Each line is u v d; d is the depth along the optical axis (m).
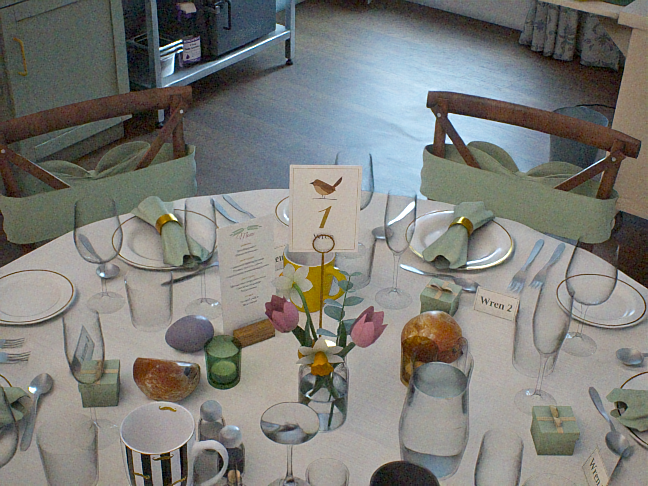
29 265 1.783
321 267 1.499
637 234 3.377
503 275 1.800
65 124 2.061
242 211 1.948
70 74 3.484
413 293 1.743
